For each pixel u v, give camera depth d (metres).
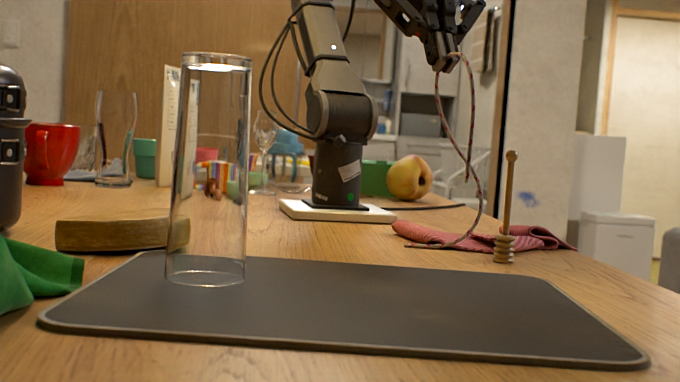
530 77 4.001
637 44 5.906
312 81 1.083
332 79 1.091
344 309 0.516
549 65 4.007
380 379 0.389
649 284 0.721
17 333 0.424
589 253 3.925
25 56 3.736
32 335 0.422
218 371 0.384
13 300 0.443
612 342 0.479
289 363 0.405
